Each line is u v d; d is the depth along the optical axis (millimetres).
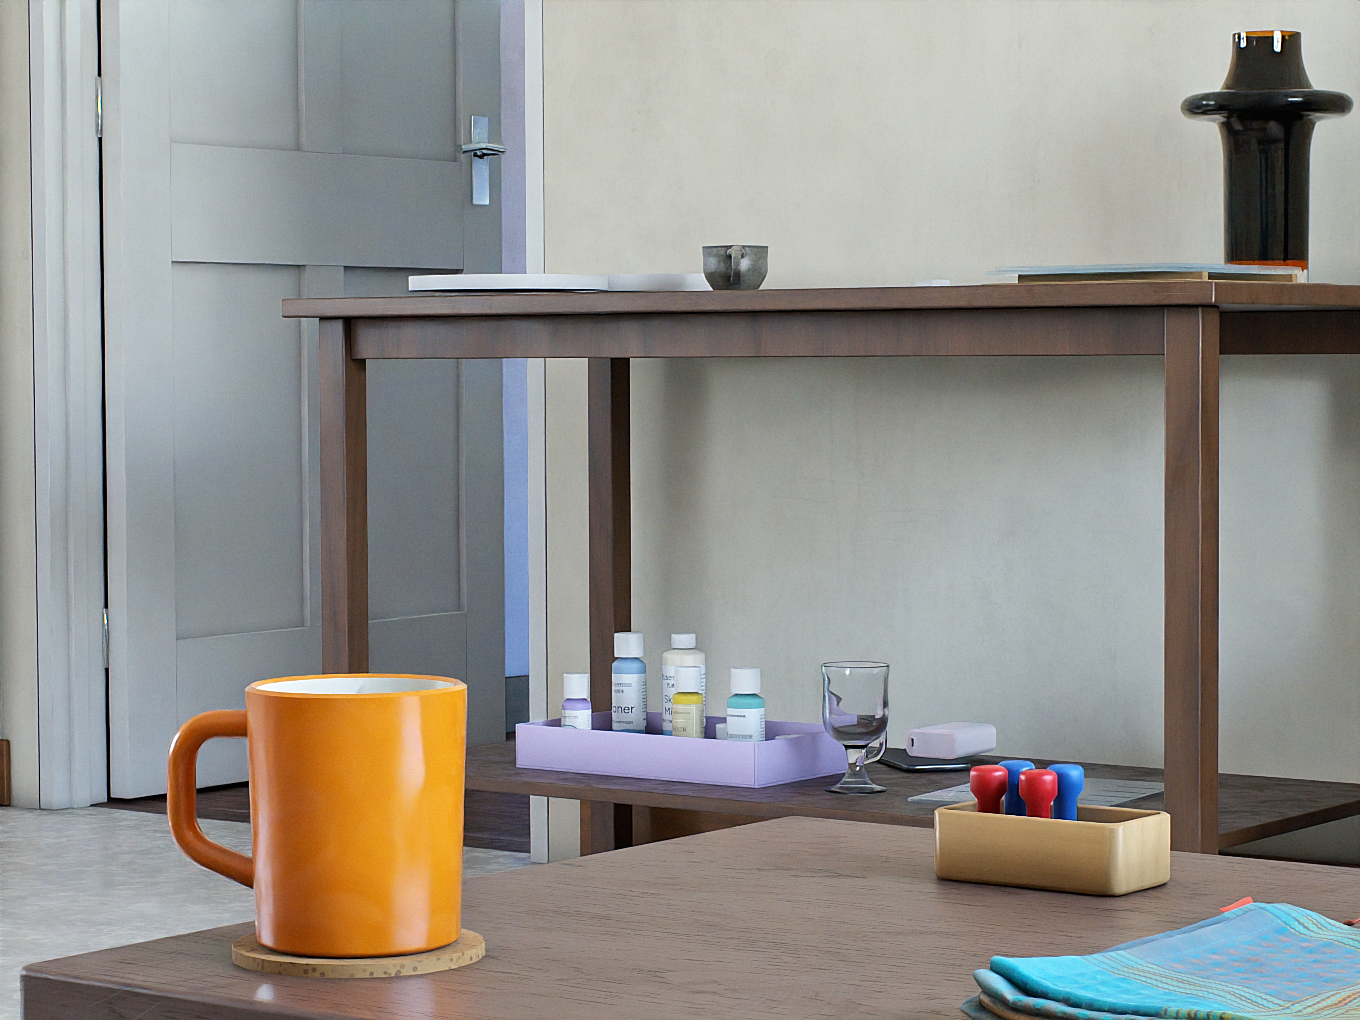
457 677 5774
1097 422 3996
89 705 5138
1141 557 3968
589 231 4436
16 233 5085
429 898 1239
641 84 4376
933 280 3861
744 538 4307
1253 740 3890
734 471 4312
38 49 5041
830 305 3467
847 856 1509
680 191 4346
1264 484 3870
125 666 5140
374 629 5597
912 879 1442
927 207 4125
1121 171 3964
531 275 3829
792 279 4248
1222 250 3890
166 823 4934
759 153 4270
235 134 5323
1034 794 1416
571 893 1409
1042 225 4030
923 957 1255
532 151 4488
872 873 1459
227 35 5304
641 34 4373
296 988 1200
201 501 5280
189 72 5237
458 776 1252
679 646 3945
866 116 4172
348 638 3926
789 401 4257
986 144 4072
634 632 4016
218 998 1186
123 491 5128
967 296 3369
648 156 4374
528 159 4493
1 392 5118
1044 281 3450
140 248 5140
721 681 4337
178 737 1278
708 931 1314
